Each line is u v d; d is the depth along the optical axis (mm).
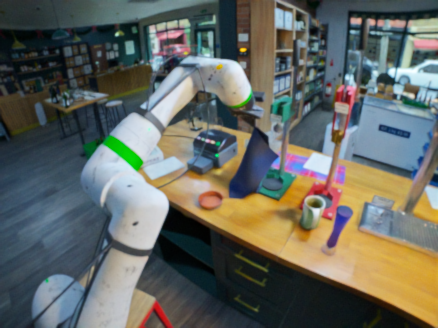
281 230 867
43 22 5446
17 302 1314
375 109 2758
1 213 2151
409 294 551
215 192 1064
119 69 6745
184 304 1415
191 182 1179
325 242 790
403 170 2803
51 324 400
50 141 4124
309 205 887
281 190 1072
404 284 579
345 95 734
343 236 805
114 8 5426
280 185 1098
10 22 5036
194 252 1277
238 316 1328
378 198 899
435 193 964
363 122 2945
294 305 888
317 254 745
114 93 6966
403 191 1008
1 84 5341
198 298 1463
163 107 605
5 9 3940
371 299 576
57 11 4478
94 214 2244
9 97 4370
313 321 872
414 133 2512
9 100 4368
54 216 2163
